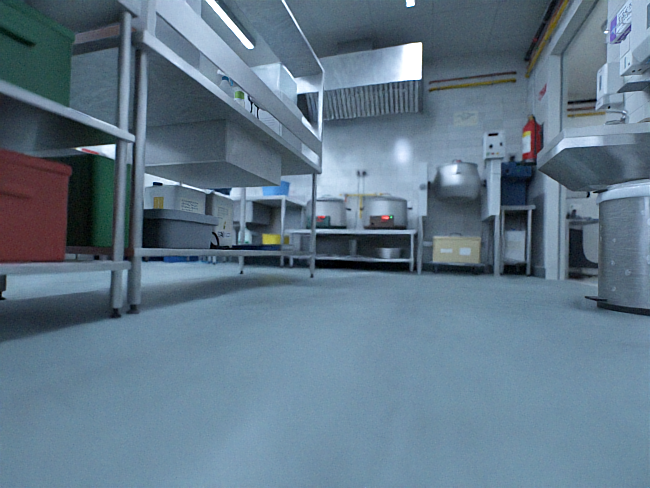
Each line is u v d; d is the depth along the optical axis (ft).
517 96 12.877
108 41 3.427
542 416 1.432
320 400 1.531
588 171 5.645
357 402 1.520
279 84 15.883
